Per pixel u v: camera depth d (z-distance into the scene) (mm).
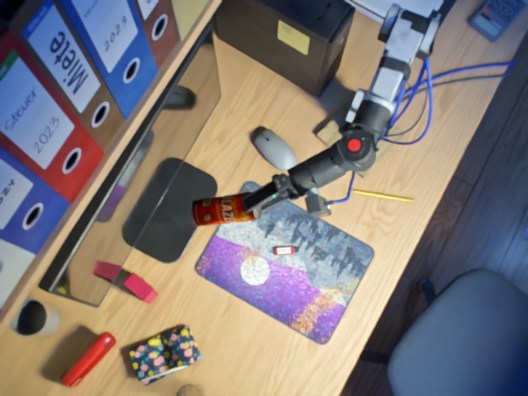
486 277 1710
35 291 1442
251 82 1574
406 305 2185
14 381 1395
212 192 1493
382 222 1495
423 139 1546
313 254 1471
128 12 676
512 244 2242
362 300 1450
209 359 1413
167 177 1331
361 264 1467
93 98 707
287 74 1540
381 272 1466
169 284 1451
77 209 797
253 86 1571
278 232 1482
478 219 2262
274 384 1403
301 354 1419
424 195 1512
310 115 1556
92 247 1094
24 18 516
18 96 562
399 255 1476
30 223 725
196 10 843
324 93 1570
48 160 677
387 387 2119
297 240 1478
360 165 1106
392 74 1110
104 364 1407
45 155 665
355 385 2118
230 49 1594
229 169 1519
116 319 1430
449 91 1577
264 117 1552
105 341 1367
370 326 1436
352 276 1460
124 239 1253
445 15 1592
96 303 1284
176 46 850
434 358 1652
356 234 1487
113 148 815
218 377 1404
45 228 764
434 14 1592
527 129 2347
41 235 764
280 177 1068
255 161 1525
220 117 1550
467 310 1684
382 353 2037
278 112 1556
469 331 1671
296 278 1457
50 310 1363
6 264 718
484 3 1638
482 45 1609
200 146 1532
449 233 2248
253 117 1552
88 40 628
